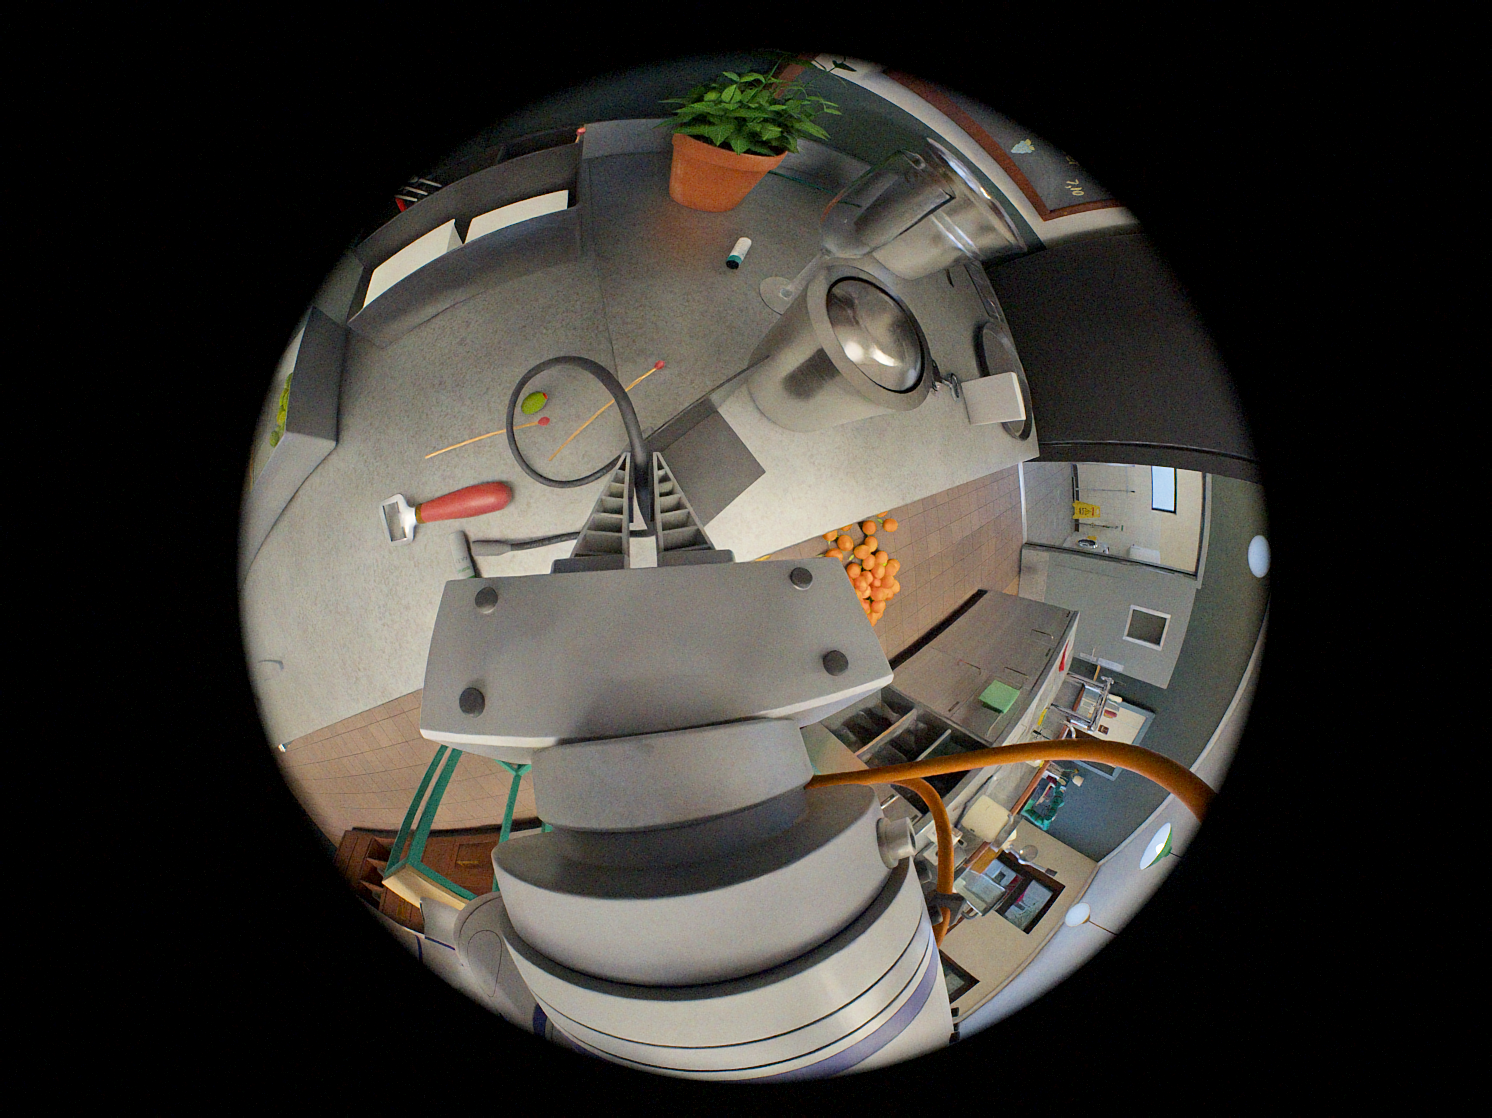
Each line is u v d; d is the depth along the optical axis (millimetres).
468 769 853
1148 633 1161
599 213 152
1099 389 344
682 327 225
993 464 454
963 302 382
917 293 329
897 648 1757
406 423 135
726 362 247
